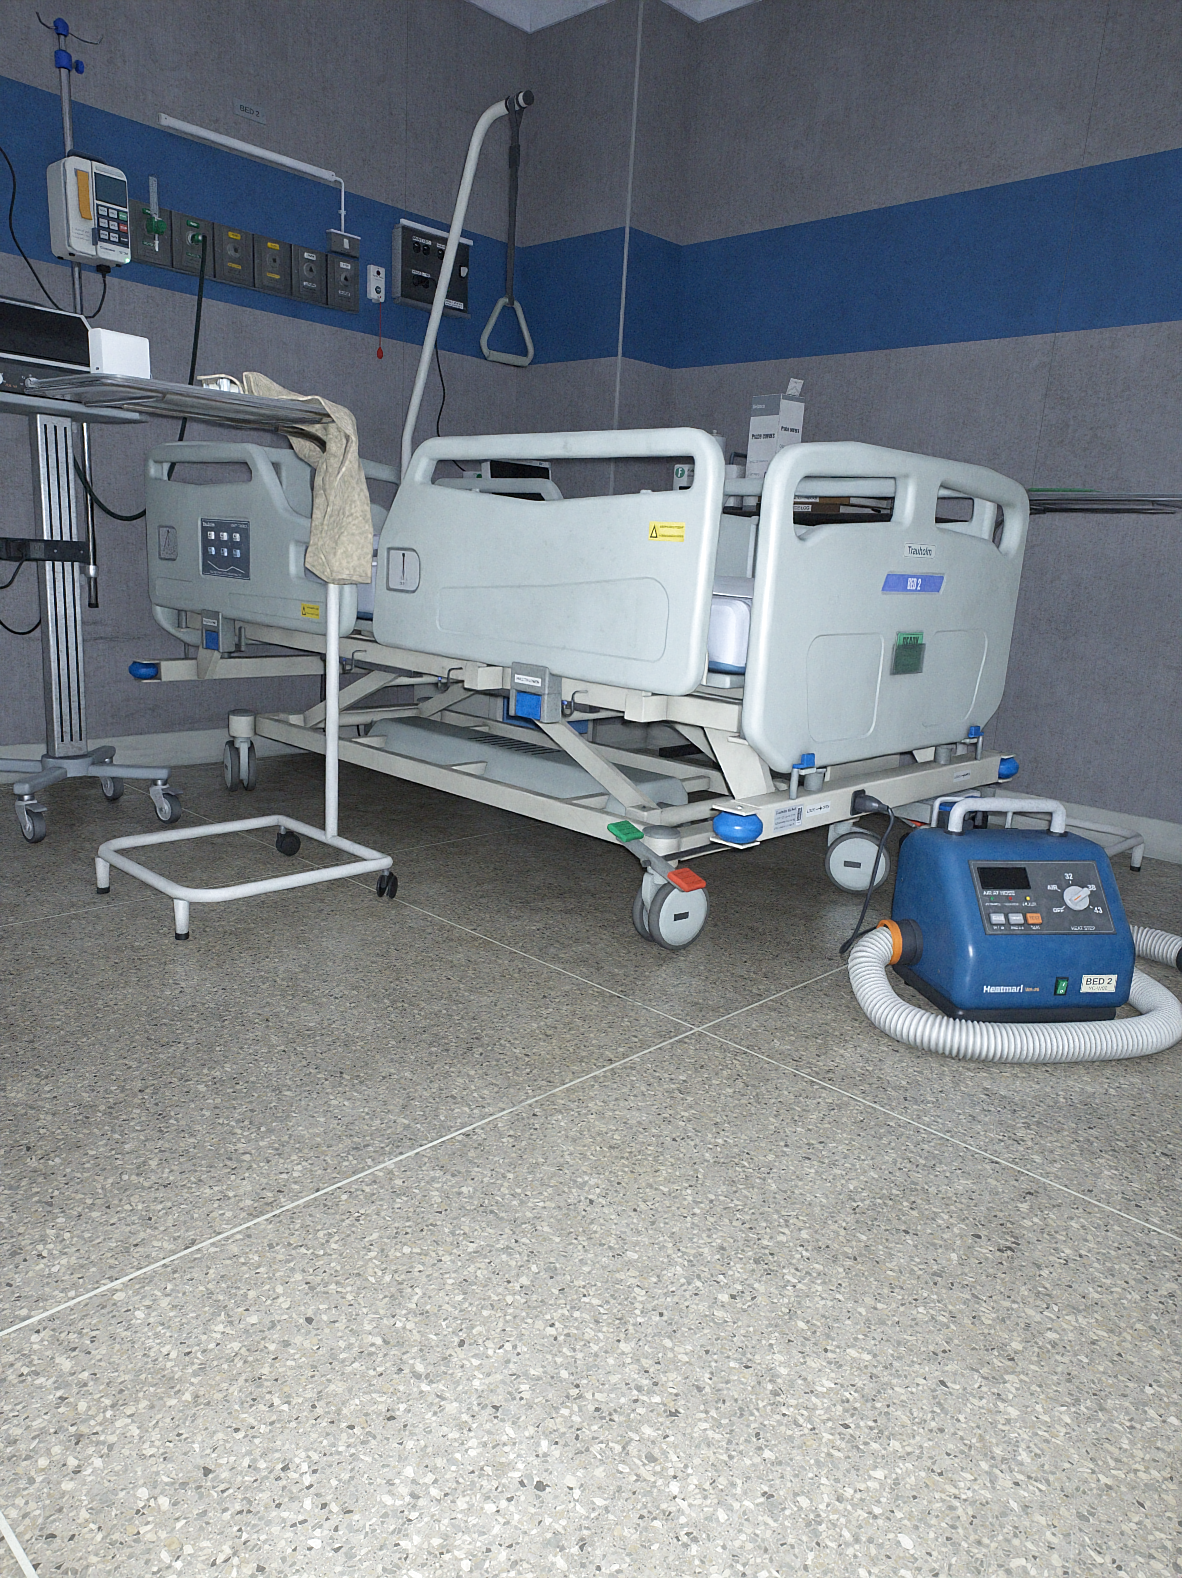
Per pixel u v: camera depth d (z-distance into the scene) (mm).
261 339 3488
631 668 1865
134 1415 969
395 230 3730
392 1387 1013
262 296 3465
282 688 3771
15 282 2982
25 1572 828
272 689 3745
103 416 2585
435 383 3979
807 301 3664
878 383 3522
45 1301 1101
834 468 1771
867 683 1979
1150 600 3045
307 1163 1355
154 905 2228
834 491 2637
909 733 2123
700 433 1720
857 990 1867
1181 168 2890
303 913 2229
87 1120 1427
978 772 2347
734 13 3738
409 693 4158
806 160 3612
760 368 3816
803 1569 861
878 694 2010
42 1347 1042
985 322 3270
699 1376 1047
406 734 3016
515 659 2064
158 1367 1023
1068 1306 1182
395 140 3692
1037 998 1829
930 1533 900
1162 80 2901
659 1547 871
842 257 3561
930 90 3312
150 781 3279
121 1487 899
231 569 2753
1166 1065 1775
